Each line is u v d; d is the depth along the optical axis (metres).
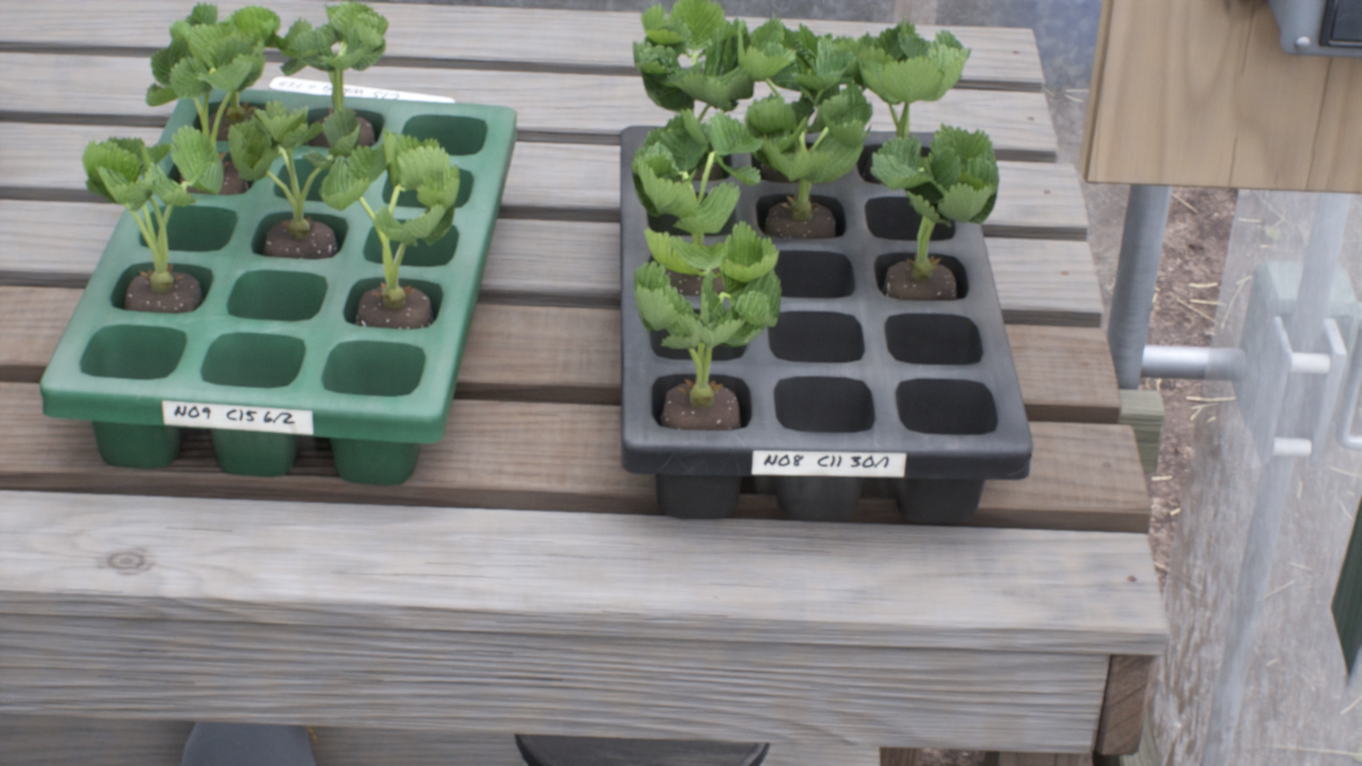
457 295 1.328
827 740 1.263
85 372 1.275
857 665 1.235
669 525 1.271
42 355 1.376
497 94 1.650
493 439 1.327
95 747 1.897
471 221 1.392
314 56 1.435
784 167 1.359
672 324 1.197
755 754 1.730
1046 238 1.544
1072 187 1.577
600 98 1.651
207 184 1.293
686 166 1.336
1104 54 1.057
